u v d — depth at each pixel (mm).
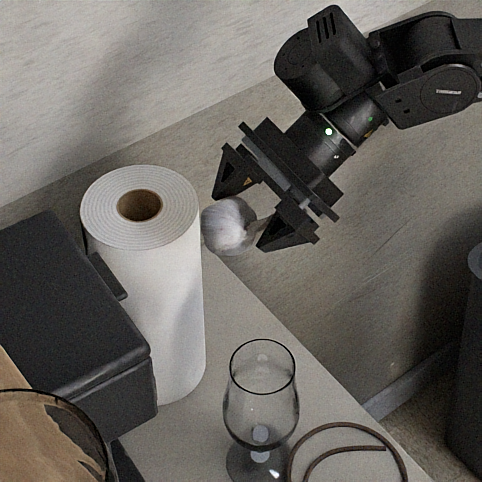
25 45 952
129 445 1121
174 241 968
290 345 1225
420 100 836
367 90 833
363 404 2095
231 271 1303
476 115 1654
